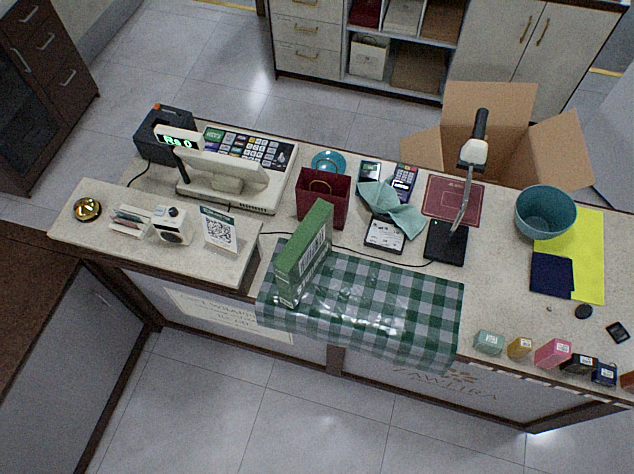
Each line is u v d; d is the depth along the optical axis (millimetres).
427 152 2363
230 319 1901
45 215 2720
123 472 2076
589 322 1428
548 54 2473
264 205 1586
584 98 3097
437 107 3077
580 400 1528
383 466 2073
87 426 1963
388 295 1477
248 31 3458
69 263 1604
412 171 1672
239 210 1637
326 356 1895
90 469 2083
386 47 2971
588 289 1474
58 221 1415
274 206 1587
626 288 1479
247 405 2203
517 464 2069
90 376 1892
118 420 2179
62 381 1715
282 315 1469
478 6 2359
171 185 1691
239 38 3423
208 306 1827
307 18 2704
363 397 2213
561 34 2361
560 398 1569
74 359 1755
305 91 3161
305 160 1737
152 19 3538
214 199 1626
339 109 3080
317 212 1299
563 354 1249
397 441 2120
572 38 2363
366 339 1435
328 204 1311
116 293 1904
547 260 1512
